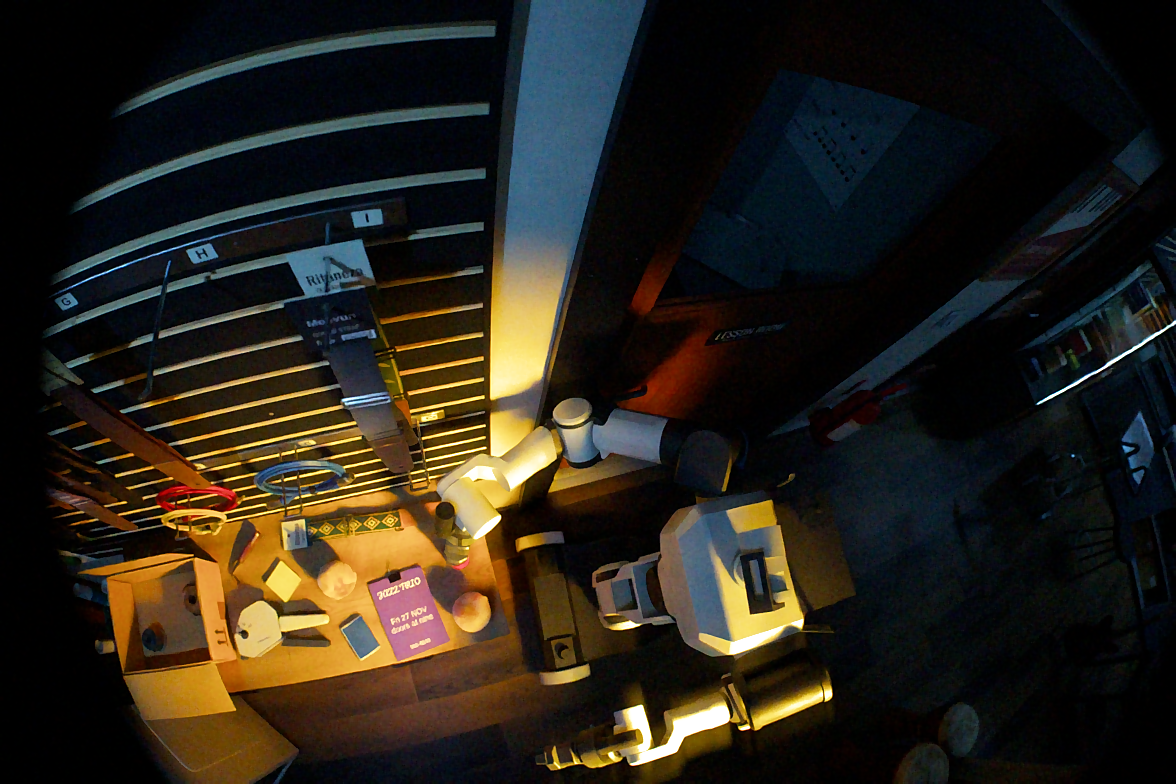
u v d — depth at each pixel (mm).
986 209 984
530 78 379
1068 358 2287
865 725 2066
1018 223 927
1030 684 2399
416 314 619
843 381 1871
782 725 1983
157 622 880
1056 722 2332
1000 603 2572
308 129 332
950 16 364
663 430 896
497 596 1203
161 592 916
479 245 536
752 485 2428
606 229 578
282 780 1350
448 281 575
